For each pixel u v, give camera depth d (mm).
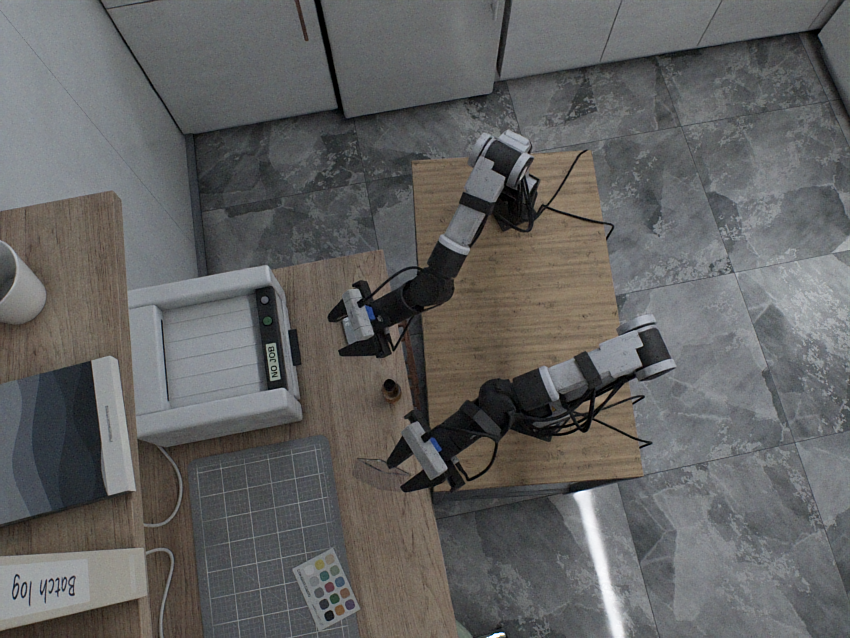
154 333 1309
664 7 2234
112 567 693
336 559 1334
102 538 783
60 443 795
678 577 2016
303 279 1522
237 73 2134
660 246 2345
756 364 2215
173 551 1345
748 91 2538
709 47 2600
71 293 876
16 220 909
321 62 2165
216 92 2199
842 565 2022
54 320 865
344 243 2353
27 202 1199
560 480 1355
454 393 1409
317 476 1386
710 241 2350
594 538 2051
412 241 2354
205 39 1968
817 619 1976
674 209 2388
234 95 2231
